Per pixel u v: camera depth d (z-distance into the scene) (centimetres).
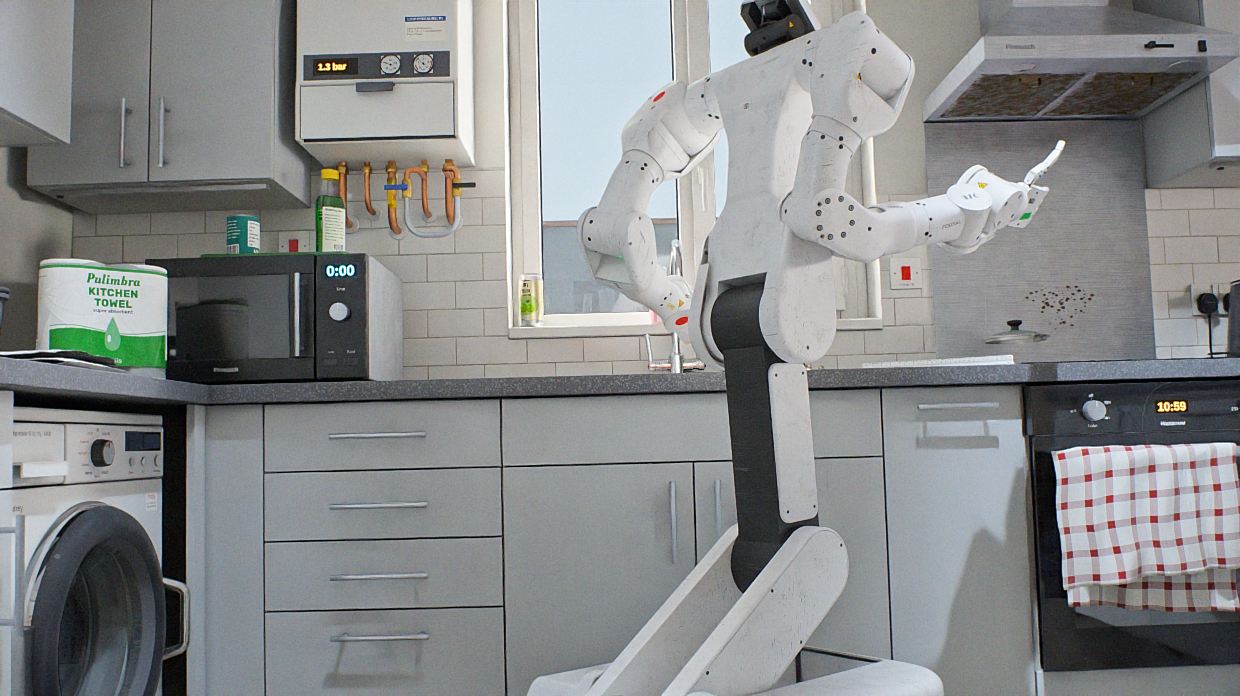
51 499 166.3
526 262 290.1
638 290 197.0
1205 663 209.0
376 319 233.6
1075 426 212.6
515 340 274.9
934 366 213.7
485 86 281.4
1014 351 275.0
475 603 213.4
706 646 157.4
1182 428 212.7
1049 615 209.6
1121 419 212.8
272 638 212.6
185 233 276.8
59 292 187.8
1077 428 212.6
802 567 168.2
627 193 192.3
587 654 212.7
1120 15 250.2
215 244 276.6
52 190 250.0
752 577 175.6
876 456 218.1
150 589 192.6
